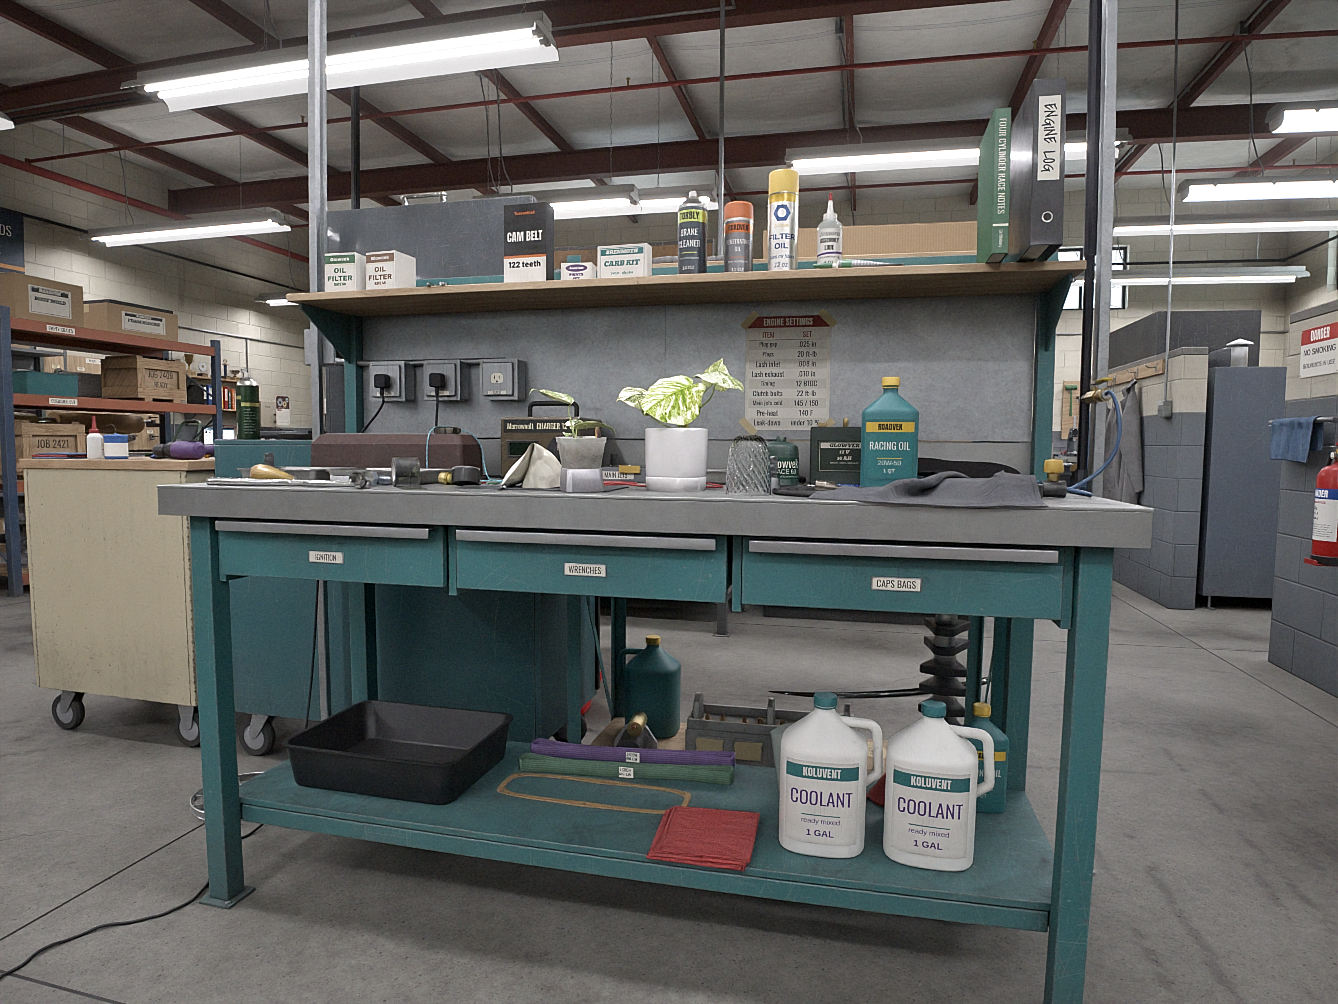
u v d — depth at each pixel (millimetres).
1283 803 2139
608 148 8218
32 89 6636
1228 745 2575
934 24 5900
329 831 1628
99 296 8638
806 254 1901
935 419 1802
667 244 4886
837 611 4469
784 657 3685
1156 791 2230
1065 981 1256
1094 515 1163
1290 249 9157
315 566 1533
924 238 1841
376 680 2163
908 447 1552
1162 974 1435
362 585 2102
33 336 5457
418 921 1603
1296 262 9024
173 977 1405
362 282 1938
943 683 1981
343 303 1920
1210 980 1414
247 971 1431
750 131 8051
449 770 1642
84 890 1673
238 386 2335
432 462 1815
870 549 1260
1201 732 2699
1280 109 4448
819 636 4099
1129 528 1153
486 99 7331
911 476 1557
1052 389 1712
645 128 7992
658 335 1937
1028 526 1186
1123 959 1482
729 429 1913
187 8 5688
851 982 1428
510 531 1404
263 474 1561
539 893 1715
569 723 2101
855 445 1708
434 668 2216
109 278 8750
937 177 9339
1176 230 7667
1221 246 9394
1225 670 3465
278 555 1551
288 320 11644
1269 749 2535
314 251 2092
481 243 2073
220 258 10329
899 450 1554
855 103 7433
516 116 7735
